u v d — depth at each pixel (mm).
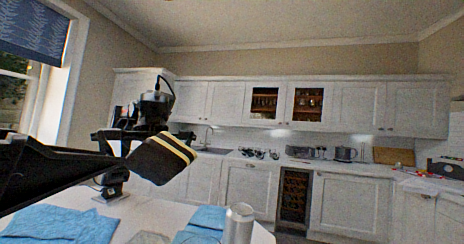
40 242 352
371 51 1968
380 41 1946
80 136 1688
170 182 1711
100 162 137
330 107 1696
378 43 1959
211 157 1608
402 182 1153
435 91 1515
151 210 517
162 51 2620
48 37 1437
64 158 107
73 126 1617
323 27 1820
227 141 2249
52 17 1447
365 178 1325
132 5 1682
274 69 2207
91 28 1682
